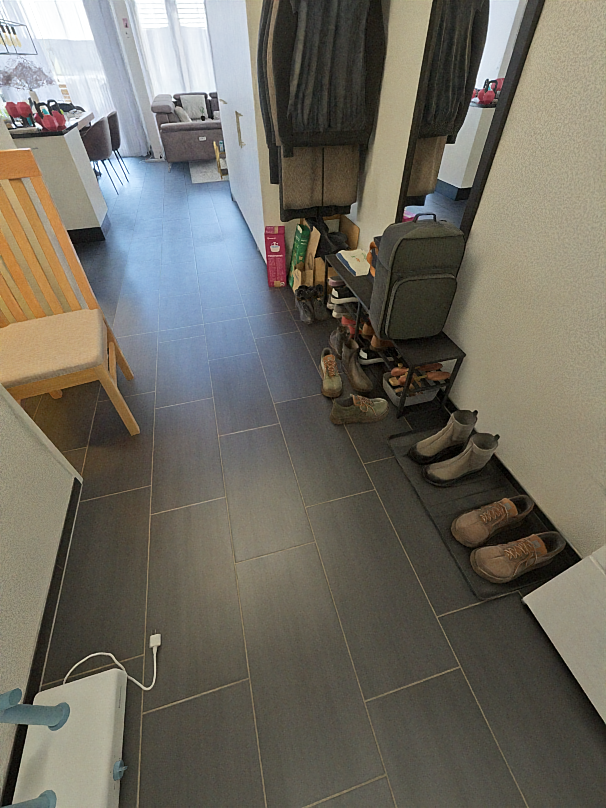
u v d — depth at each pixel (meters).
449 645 1.050
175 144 5.351
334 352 2.099
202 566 1.230
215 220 3.869
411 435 1.623
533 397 1.230
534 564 1.170
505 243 1.216
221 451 1.589
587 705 0.947
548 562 1.187
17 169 1.286
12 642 0.947
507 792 0.839
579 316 1.015
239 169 3.227
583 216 0.951
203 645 1.064
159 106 5.179
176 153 5.432
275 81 1.626
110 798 0.804
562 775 0.857
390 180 1.848
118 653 1.055
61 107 5.197
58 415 1.777
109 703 0.906
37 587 1.090
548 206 1.041
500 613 1.106
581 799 0.829
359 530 1.310
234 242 3.393
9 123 2.882
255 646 1.059
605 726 0.917
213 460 1.554
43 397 1.875
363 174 2.127
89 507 1.404
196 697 0.978
